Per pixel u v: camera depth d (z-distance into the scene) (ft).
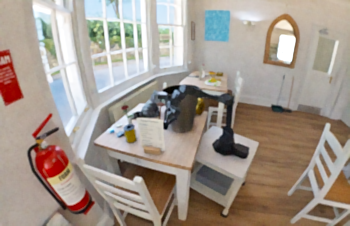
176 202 4.187
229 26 8.979
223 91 6.306
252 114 9.669
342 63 7.261
